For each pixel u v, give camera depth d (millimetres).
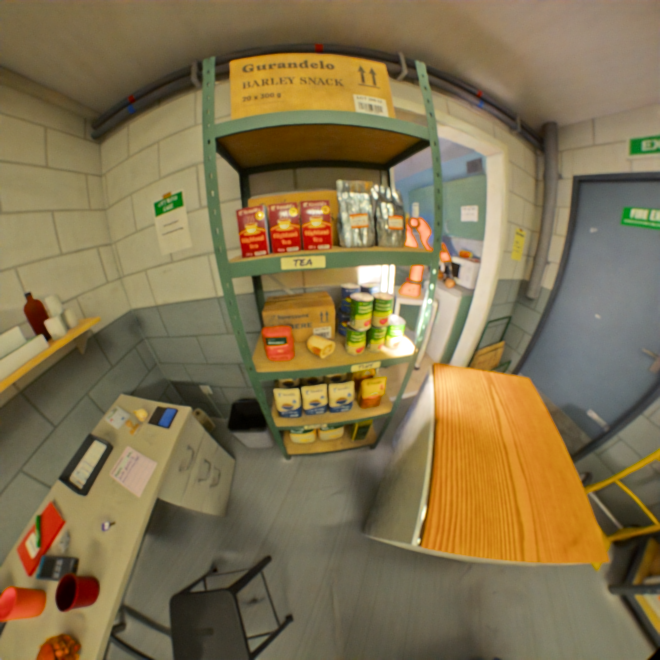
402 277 2292
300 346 707
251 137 352
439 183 333
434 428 445
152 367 969
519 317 913
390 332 603
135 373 799
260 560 369
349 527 529
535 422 256
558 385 481
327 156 537
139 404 609
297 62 195
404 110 441
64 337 287
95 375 508
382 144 403
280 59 186
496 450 266
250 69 196
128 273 738
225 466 783
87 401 421
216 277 795
